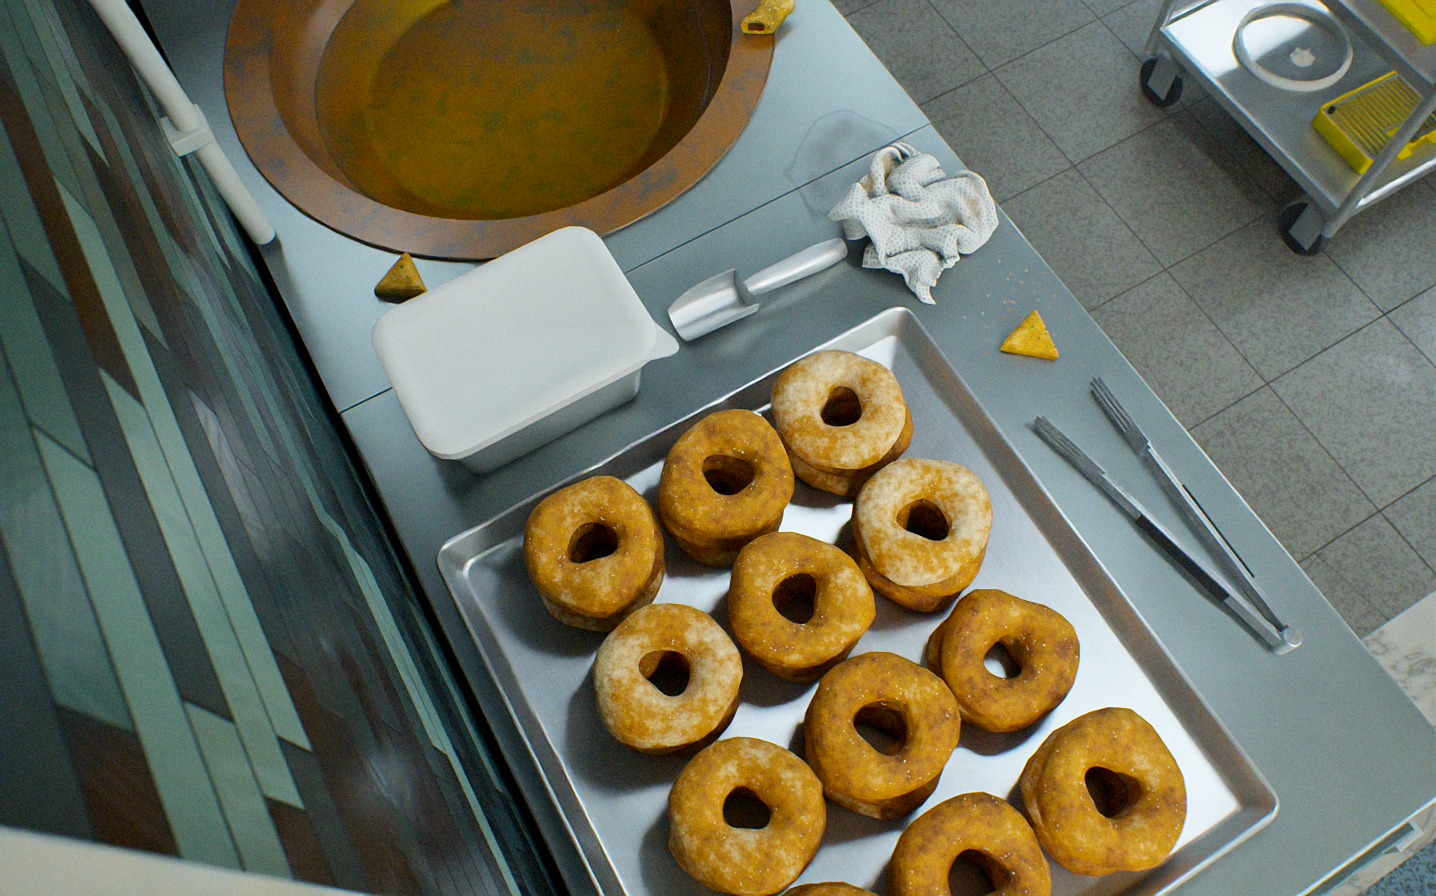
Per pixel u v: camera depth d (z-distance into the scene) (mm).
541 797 858
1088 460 943
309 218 1086
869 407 899
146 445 407
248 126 1132
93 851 198
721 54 1220
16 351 327
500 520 925
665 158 1108
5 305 338
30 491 285
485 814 716
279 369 857
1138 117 2437
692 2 1274
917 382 1001
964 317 1030
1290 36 2266
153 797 263
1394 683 885
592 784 860
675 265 1058
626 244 1069
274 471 622
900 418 896
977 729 873
